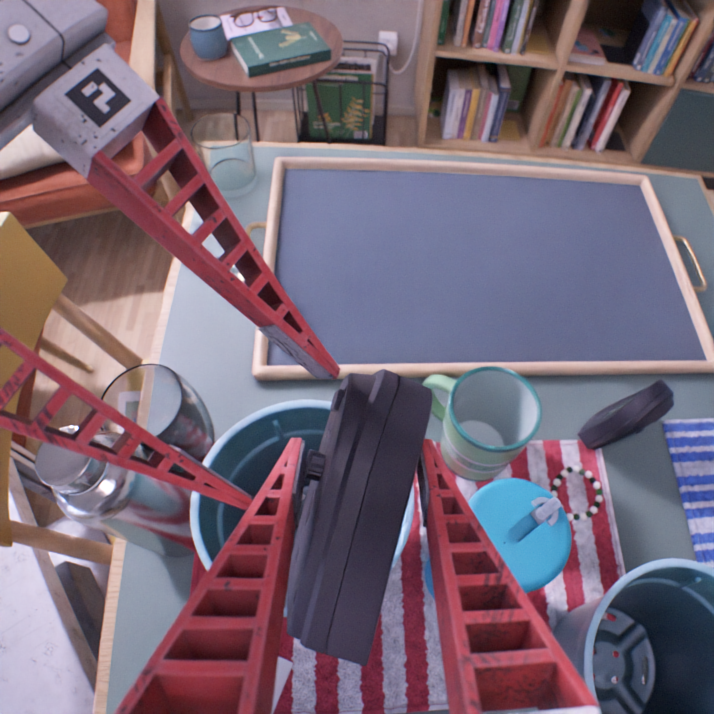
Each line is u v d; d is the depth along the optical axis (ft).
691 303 2.350
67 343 4.392
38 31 0.386
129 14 4.009
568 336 2.196
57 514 3.731
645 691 1.592
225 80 3.745
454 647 0.391
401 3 5.158
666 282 2.424
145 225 0.524
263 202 2.343
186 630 0.376
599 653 1.616
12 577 2.001
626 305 2.321
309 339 0.608
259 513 0.506
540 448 1.946
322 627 0.517
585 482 1.908
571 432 2.011
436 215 2.416
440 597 0.464
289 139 5.950
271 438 1.415
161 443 0.501
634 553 1.822
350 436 0.565
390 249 2.284
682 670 1.499
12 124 0.413
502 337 2.148
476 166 2.561
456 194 2.500
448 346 2.093
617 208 2.618
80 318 2.358
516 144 5.827
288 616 0.557
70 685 1.859
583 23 5.362
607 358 2.172
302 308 2.084
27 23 0.380
